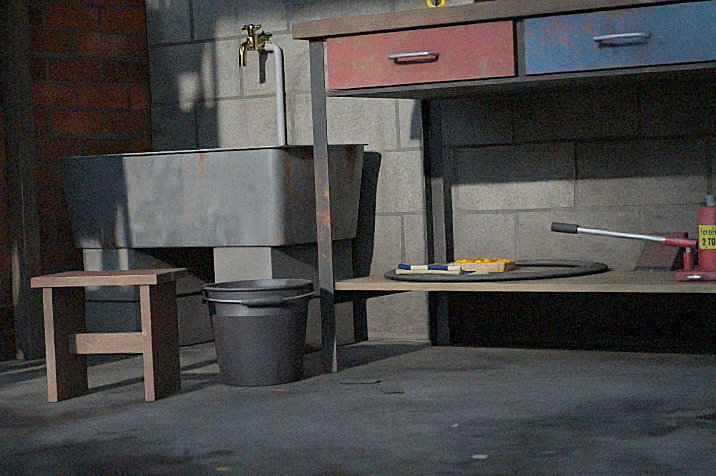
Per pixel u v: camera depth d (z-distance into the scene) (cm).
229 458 262.8
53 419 314.4
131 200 416.9
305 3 440.9
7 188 422.7
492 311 413.3
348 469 248.6
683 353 377.0
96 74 454.5
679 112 381.2
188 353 422.5
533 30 333.3
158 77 472.4
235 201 397.6
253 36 443.4
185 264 439.1
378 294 391.5
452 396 322.8
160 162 409.3
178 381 348.7
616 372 348.5
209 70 461.4
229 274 402.2
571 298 400.4
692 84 378.9
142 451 273.1
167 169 408.3
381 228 431.3
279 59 444.4
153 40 472.6
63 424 307.4
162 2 469.7
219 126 460.5
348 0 432.8
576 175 397.8
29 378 382.6
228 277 402.4
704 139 378.0
